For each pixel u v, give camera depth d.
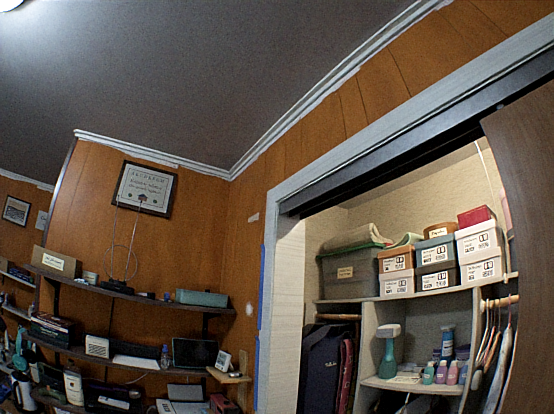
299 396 0.932
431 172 1.240
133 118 0.950
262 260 0.848
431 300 1.069
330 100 0.740
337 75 0.712
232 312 0.932
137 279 0.989
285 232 0.863
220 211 1.318
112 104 0.850
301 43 0.630
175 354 0.799
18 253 1.299
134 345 0.796
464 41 0.326
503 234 0.773
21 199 1.423
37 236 1.474
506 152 0.268
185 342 0.857
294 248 0.862
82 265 0.861
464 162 1.065
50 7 0.330
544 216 0.190
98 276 0.814
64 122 0.906
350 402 0.936
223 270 1.190
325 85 0.761
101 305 0.853
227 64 0.716
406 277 0.961
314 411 0.893
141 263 1.023
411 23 0.464
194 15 0.531
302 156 0.812
